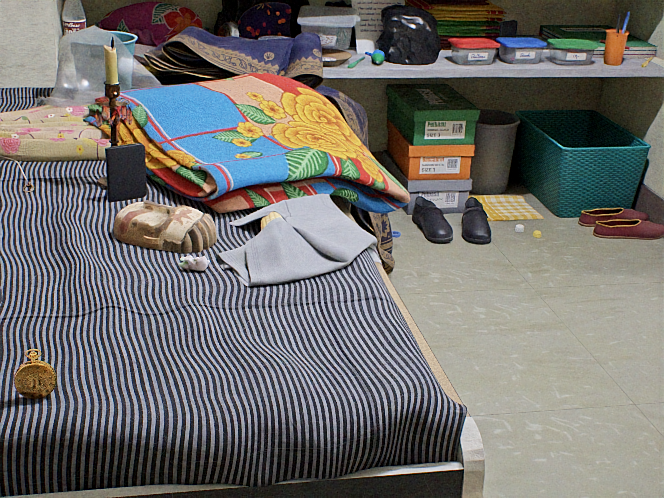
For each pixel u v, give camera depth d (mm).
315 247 1702
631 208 3466
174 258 1683
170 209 1729
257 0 3176
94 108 2247
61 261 1632
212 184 1848
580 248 3119
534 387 2338
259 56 2660
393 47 3014
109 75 1903
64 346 1395
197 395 1292
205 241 1716
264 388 1305
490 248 3089
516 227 3215
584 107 3690
